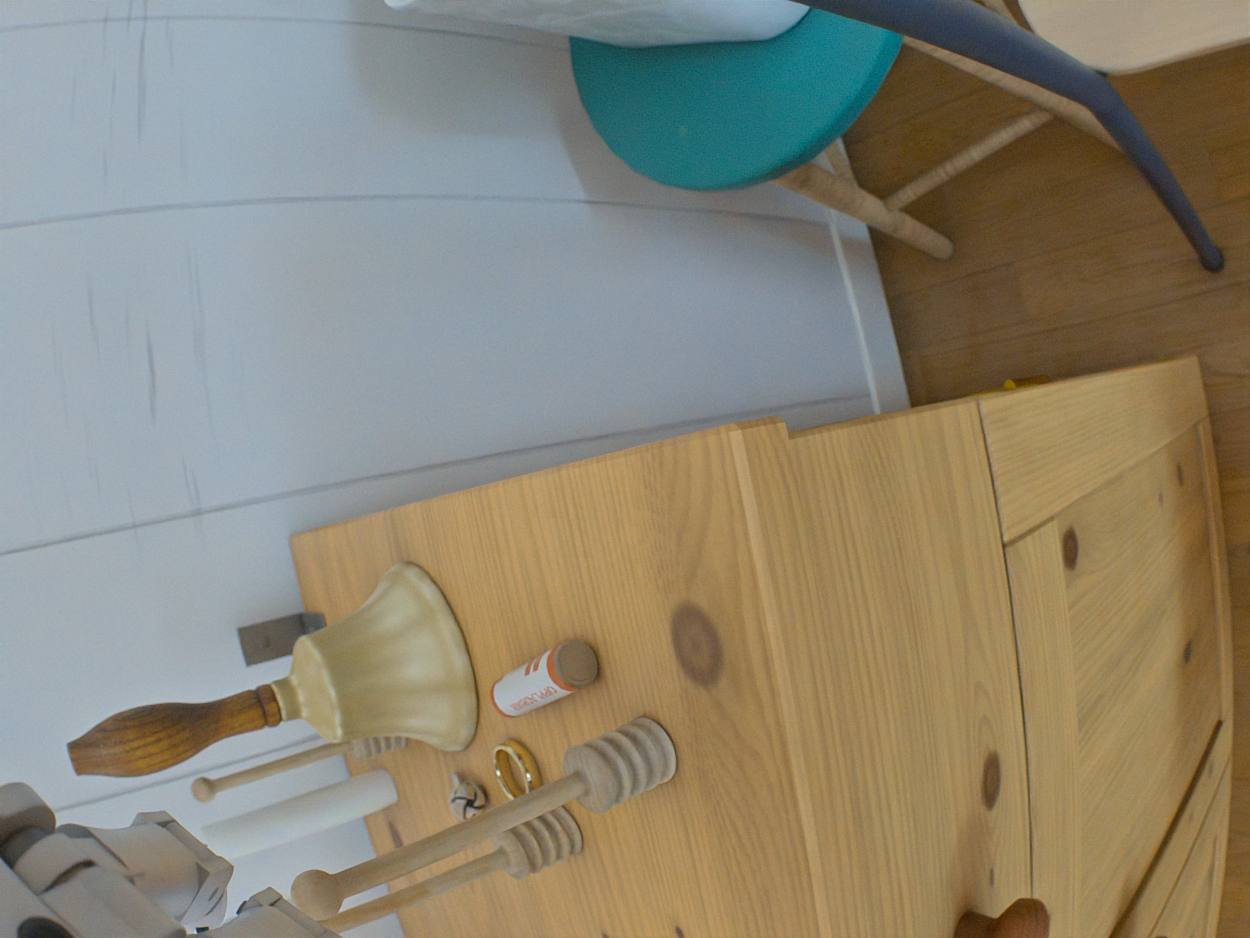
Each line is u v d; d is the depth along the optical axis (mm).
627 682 231
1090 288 741
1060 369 785
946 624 247
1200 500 563
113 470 414
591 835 262
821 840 189
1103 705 358
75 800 367
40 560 377
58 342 395
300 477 493
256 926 86
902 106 860
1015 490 292
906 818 224
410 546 327
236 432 468
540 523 251
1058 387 337
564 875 283
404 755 382
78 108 402
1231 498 656
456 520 292
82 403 403
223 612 449
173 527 435
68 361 399
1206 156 607
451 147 591
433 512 305
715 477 192
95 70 408
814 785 189
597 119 597
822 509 212
